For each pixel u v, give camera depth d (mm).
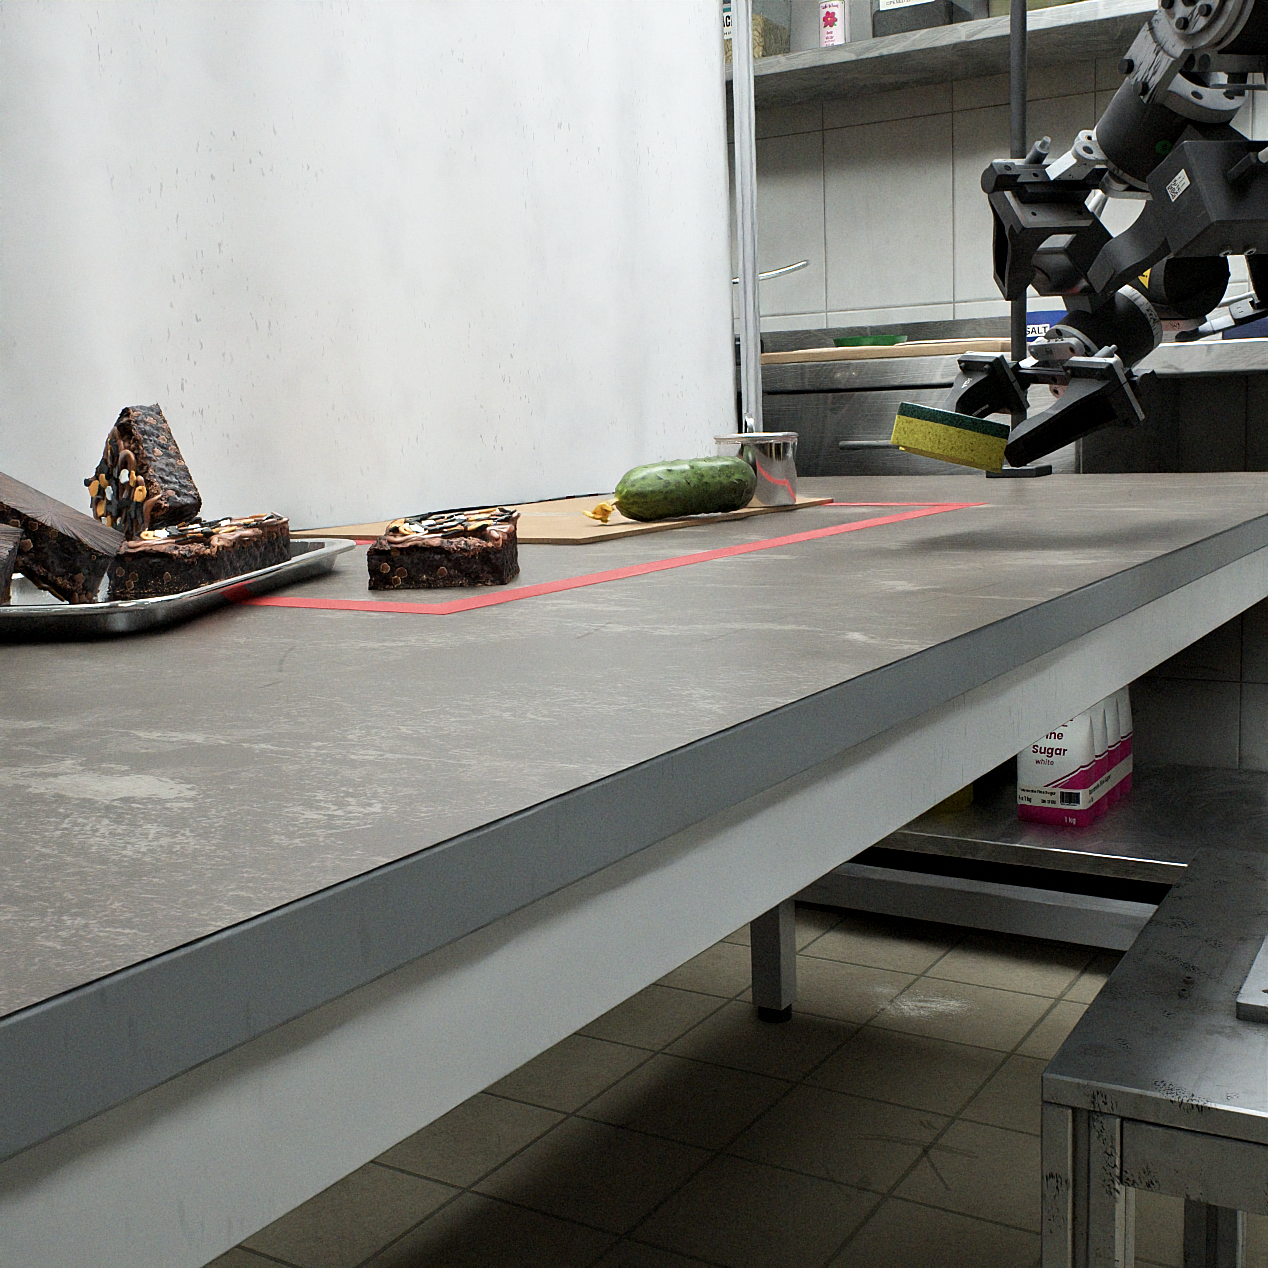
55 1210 271
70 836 357
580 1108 1831
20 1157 264
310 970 308
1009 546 959
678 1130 1766
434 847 340
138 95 1209
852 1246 1510
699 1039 2018
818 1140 1729
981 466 992
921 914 1920
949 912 1899
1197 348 1929
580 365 1733
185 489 933
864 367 2168
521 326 1613
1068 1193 792
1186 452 2578
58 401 1129
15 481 835
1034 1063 1907
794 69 2551
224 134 1276
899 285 2802
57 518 804
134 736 470
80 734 476
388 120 1439
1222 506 1217
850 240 2839
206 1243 301
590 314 1736
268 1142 314
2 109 1086
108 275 1177
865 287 2837
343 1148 333
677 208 1868
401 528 860
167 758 437
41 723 497
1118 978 913
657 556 982
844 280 2857
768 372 2248
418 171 1492
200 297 1274
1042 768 2268
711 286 1926
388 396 1437
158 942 281
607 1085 1891
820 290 2885
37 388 1118
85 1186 276
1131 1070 789
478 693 521
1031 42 2416
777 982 2048
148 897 308
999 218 832
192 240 1263
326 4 1339
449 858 343
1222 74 768
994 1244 1503
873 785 567
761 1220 1564
